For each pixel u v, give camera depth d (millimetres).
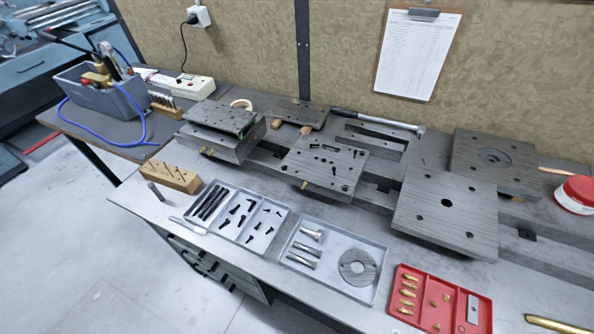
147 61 1599
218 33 1201
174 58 1465
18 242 1705
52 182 2055
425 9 769
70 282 1505
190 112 912
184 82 1267
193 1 1140
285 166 818
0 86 1845
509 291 620
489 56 795
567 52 709
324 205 816
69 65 2752
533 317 566
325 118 1069
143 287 1460
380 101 1070
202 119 880
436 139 986
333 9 902
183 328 1310
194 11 1105
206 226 787
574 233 656
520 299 608
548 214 749
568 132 842
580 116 798
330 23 940
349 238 732
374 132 961
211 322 1321
